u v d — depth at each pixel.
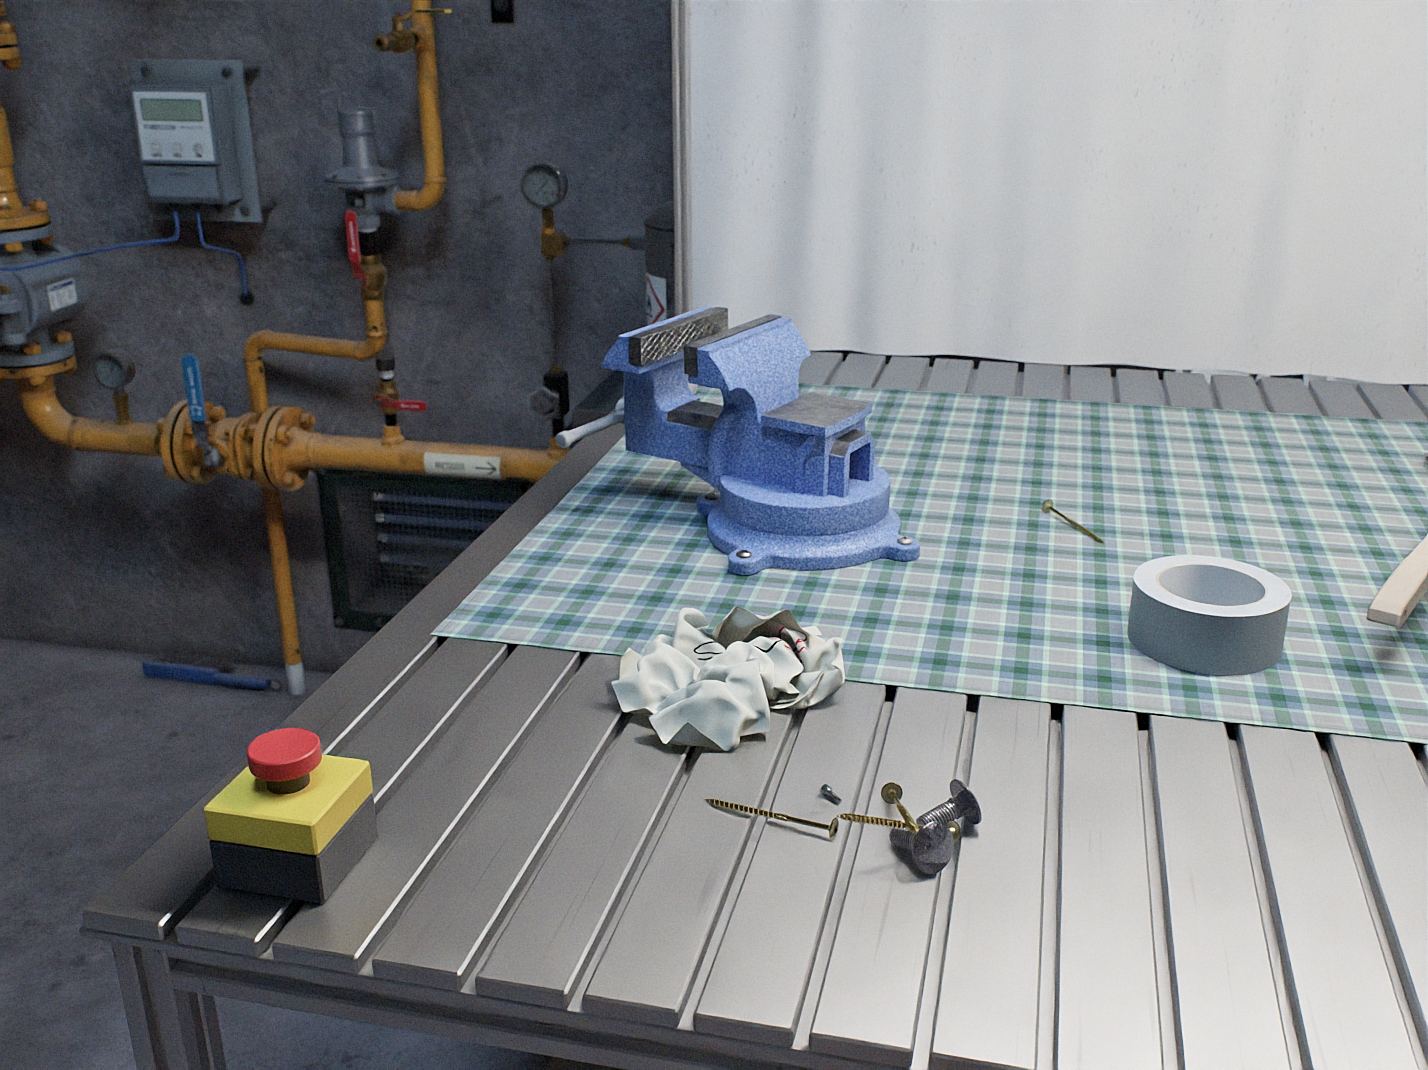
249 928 0.756
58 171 2.692
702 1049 0.713
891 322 1.862
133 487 2.927
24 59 2.621
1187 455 1.479
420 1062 1.923
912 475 1.425
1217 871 0.799
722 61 1.798
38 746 2.716
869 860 0.811
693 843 0.827
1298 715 0.963
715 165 1.848
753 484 1.243
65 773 2.624
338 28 2.469
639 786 0.886
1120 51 1.677
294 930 0.754
